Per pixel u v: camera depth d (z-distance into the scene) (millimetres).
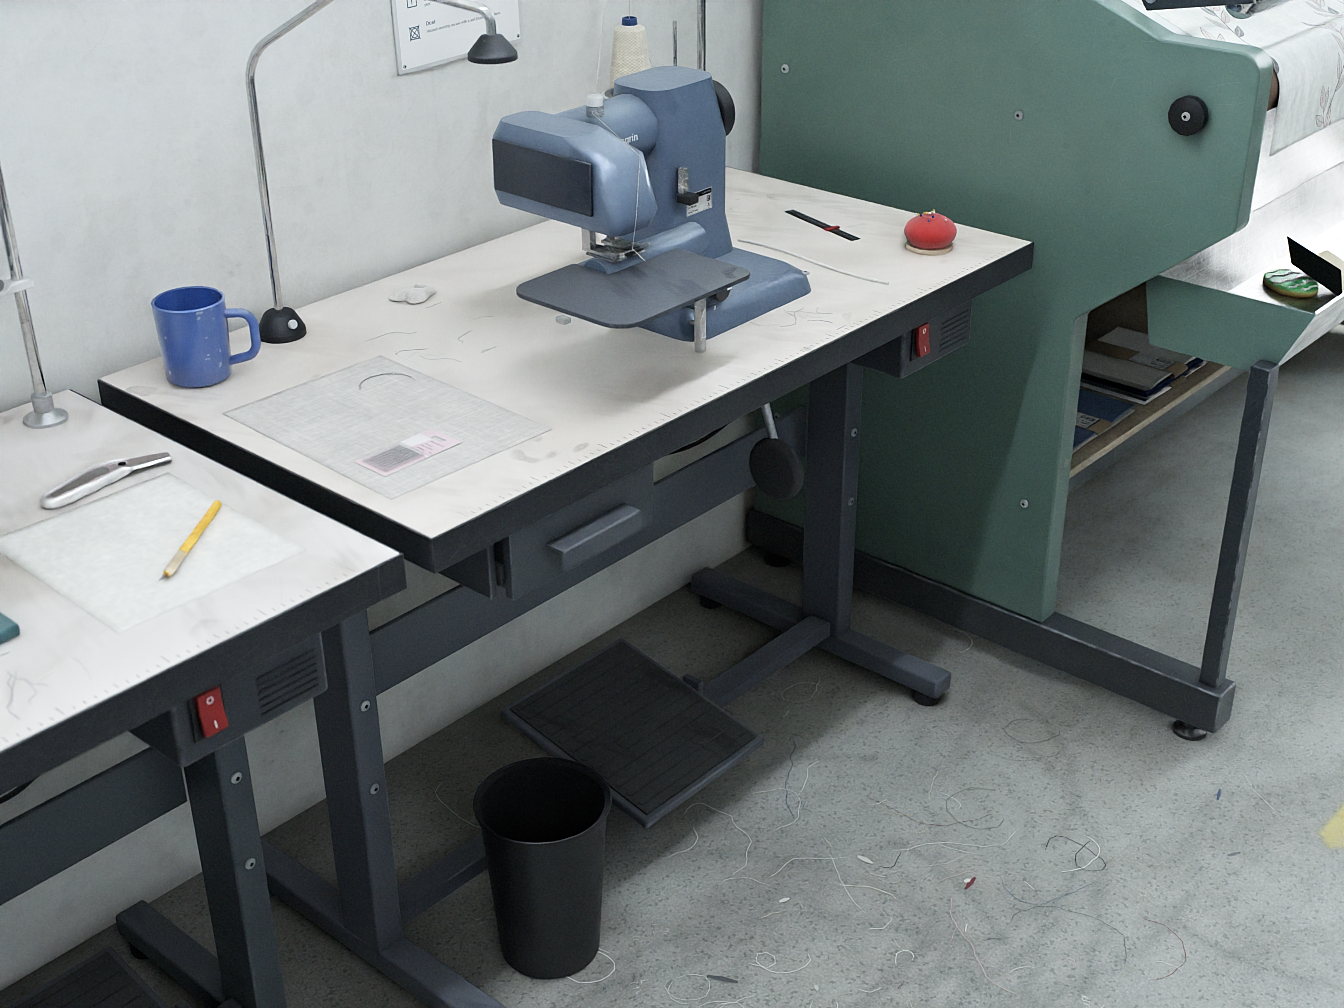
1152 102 2265
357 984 2162
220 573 1573
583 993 2145
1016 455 2626
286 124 2077
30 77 1811
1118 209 2356
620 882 2329
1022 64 2374
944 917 2261
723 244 2223
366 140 2178
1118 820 2435
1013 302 2528
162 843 2287
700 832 2421
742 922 2256
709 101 2139
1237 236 2604
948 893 2302
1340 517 3221
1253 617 2912
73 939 2222
